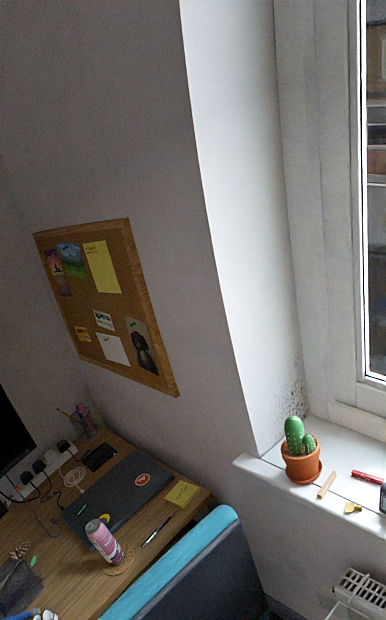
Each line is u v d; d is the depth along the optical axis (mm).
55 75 400
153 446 1257
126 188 551
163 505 1083
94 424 1304
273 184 597
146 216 581
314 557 1134
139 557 972
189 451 1122
